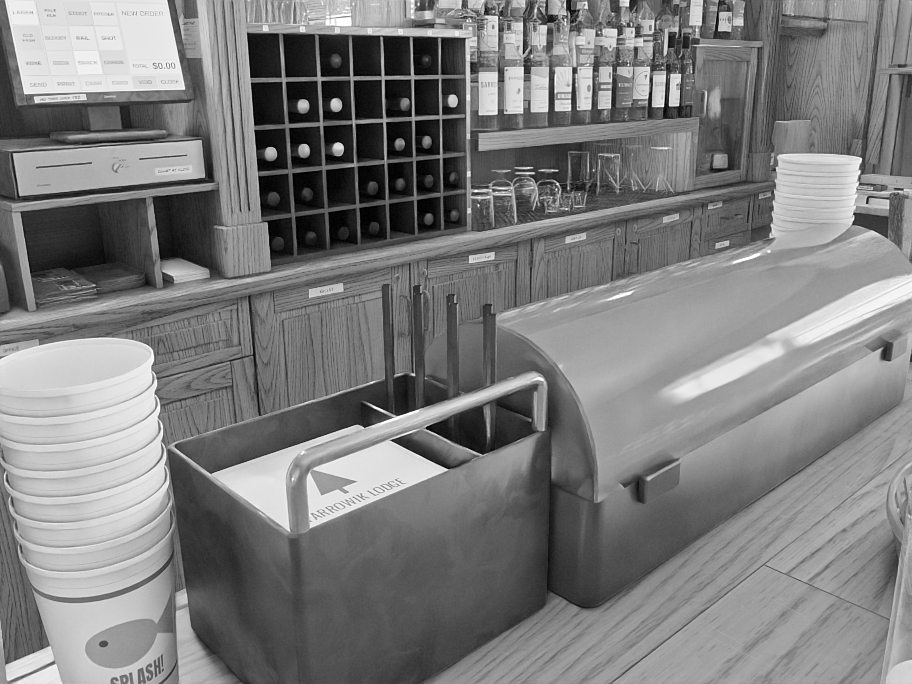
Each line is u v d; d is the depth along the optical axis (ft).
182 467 1.551
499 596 1.658
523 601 1.717
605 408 2.353
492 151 10.457
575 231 9.032
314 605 1.331
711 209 10.858
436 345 7.998
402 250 7.346
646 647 1.653
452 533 1.520
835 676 1.562
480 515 1.563
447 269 7.871
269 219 6.593
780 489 2.270
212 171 6.409
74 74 5.605
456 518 1.518
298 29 6.341
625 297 9.932
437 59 7.394
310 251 6.984
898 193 3.386
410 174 7.507
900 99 13.105
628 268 9.845
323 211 6.919
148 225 5.901
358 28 6.698
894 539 1.820
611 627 1.714
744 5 10.777
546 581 1.760
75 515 1.297
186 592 1.687
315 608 1.334
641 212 9.623
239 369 6.582
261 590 1.399
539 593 1.750
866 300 3.948
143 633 1.418
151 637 1.435
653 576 1.887
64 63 5.573
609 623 1.727
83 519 1.303
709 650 1.641
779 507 2.176
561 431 2.105
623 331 10.058
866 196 12.671
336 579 1.351
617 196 10.185
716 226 11.035
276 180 6.776
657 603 1.790
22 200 5.403
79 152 5.510
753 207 11.564
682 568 1.915
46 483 1.277
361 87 7.248
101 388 1.260
